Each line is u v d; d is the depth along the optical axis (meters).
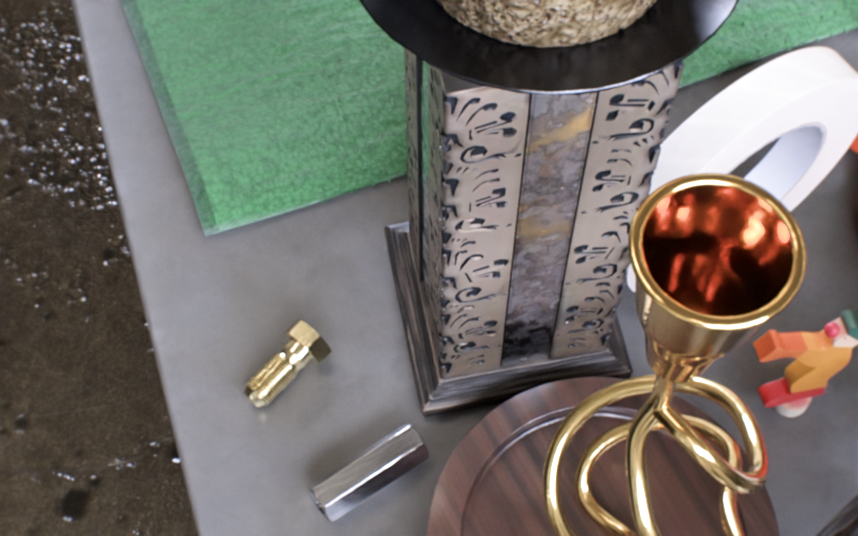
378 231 0.630
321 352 0.588
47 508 1.454
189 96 0.657
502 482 0.556
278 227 0.632
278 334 0.607
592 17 0.371
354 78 0.662
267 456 0.581
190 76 0.663
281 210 0.630
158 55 0.669
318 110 0.653
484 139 0.418
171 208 0.637
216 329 0.608
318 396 0.593
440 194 0.452
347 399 0.592
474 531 0.546
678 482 0.555
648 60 0.371
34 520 1.448
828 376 0.562
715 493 0.553
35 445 1.487
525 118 0.412
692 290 0.368
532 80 0.368
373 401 0.592
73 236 1.606
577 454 0.561
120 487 1.464
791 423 0.586
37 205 1.627
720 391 0.462
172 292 0.617
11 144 1.666
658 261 0.356
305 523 0.567
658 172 0.520
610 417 0.568
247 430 0.586
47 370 1.527
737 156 0.522
